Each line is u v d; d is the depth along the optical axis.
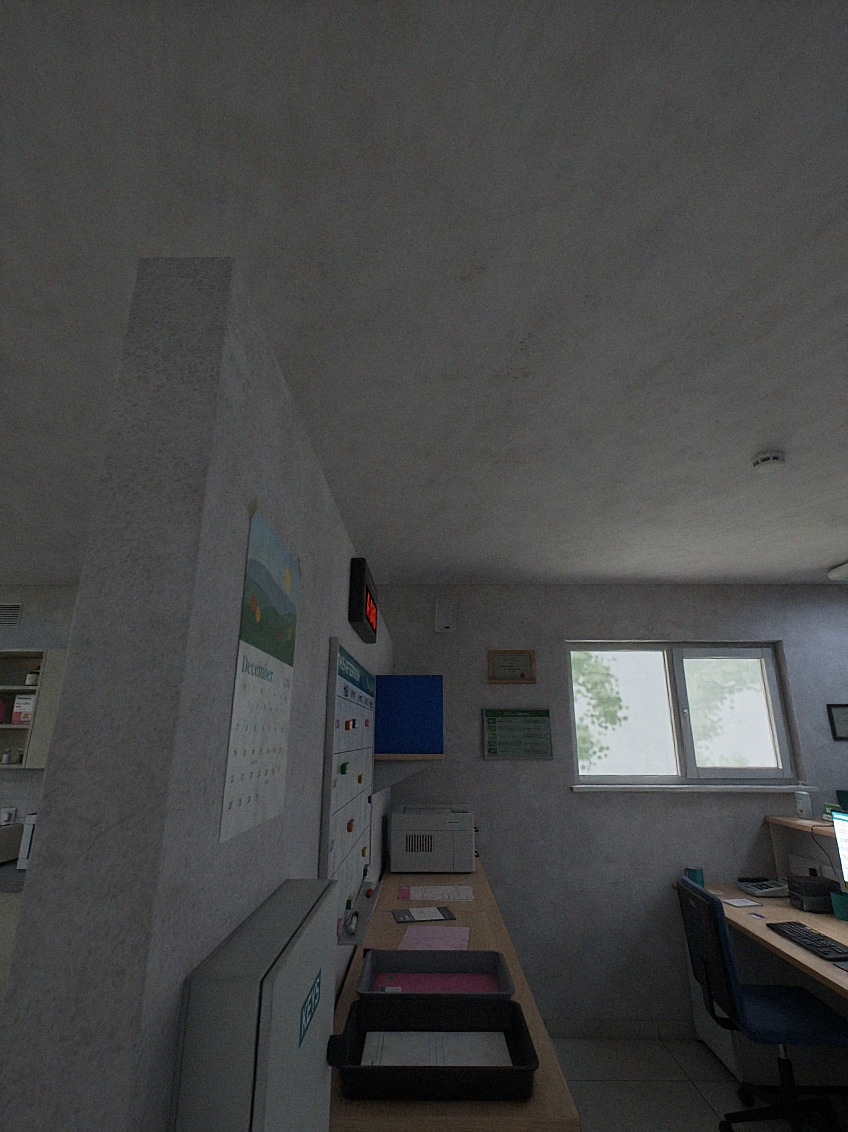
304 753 1.105
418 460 2.092
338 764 1.420
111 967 0.492
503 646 3.668
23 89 0.893
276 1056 0.575
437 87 0.890
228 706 0.692
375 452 2.033
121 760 0.541
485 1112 0.996
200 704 0.608
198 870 0.602
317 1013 0.781
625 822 3.362
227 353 0.689
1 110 0.923
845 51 0.843
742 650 3.712
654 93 0.898
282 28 0.816
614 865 3.297
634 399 1.712
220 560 0.666
